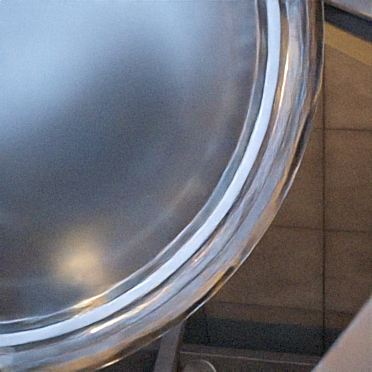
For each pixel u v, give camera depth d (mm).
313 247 2110
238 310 2339
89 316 97
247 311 2335
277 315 2324
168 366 2086
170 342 2129
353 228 2039
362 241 2065
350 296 2215
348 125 1825
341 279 2175
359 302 2225
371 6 88
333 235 2068
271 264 2183
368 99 1768
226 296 2306
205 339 2462
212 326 2411
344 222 2030
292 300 2268
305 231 2076
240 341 2438
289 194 1999
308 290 2228
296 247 2121
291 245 2120
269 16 96
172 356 2103
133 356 2208
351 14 95
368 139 1842
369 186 1936
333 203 1993
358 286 2182
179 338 2142
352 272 2149
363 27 91
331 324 2310
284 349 2427
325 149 1883
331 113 1811
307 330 2347
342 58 1709
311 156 1905
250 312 2336
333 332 2333
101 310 97
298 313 2302
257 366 2139
